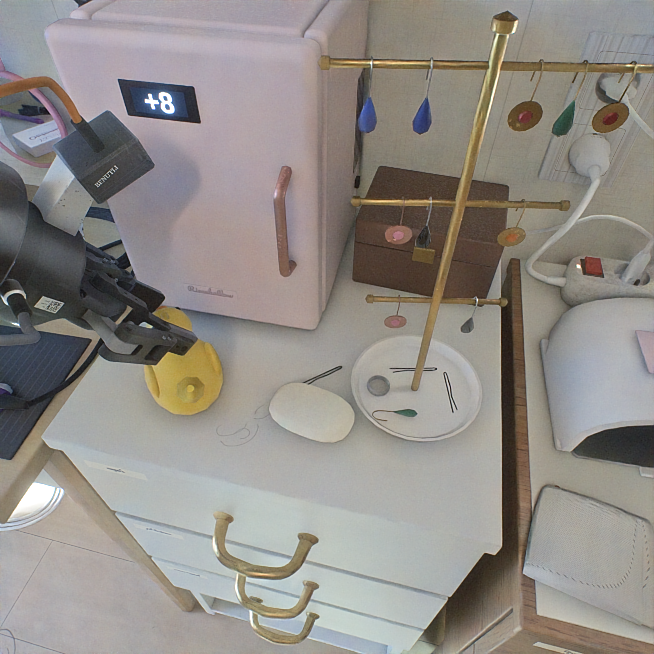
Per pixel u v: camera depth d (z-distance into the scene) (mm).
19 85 228
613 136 518
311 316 467
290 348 488
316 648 991
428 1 476
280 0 363
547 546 391
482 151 571
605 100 499
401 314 521
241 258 430
